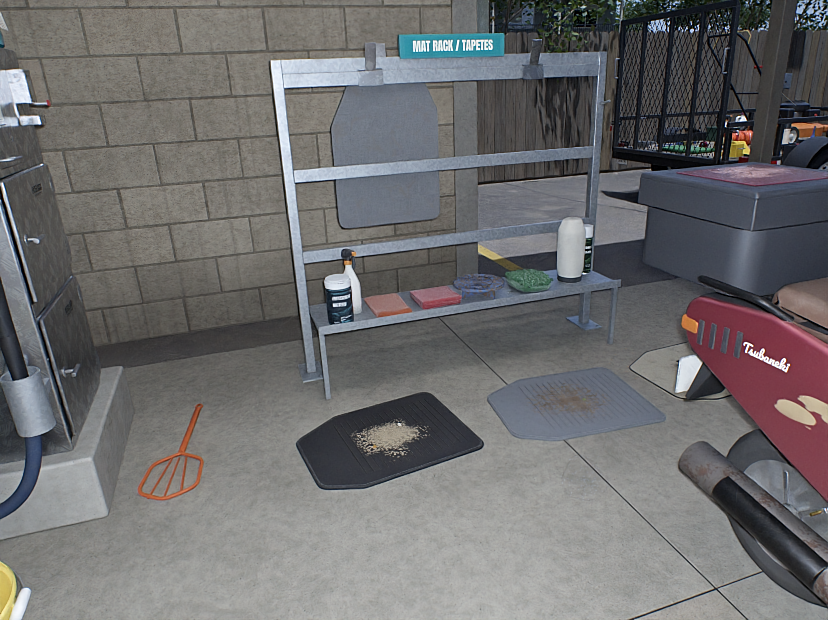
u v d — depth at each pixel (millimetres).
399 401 2345
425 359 2719
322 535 1663
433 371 2600
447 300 2474
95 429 1837
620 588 1444
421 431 2133
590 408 2233
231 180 2974
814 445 1088
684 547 1561
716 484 1338
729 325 1241
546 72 2510
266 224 3101
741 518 1272
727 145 4738
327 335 3036
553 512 1713
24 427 1465
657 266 1423
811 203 1170
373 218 2500
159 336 3116
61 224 1910
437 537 1637
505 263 4129
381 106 2357
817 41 8406
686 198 1295
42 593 1500
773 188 1152
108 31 2600
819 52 8480
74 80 2619
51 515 1707
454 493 1812
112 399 2039
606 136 7816
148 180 2851
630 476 1853
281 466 1981
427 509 1748
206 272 3084
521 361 2658
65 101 2634
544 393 2355
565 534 1627
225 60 2788
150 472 1977
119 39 2623
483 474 1895
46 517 1705
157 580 1529
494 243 4665
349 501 1797
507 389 2400
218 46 2757
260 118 2920
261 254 3145
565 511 1714
